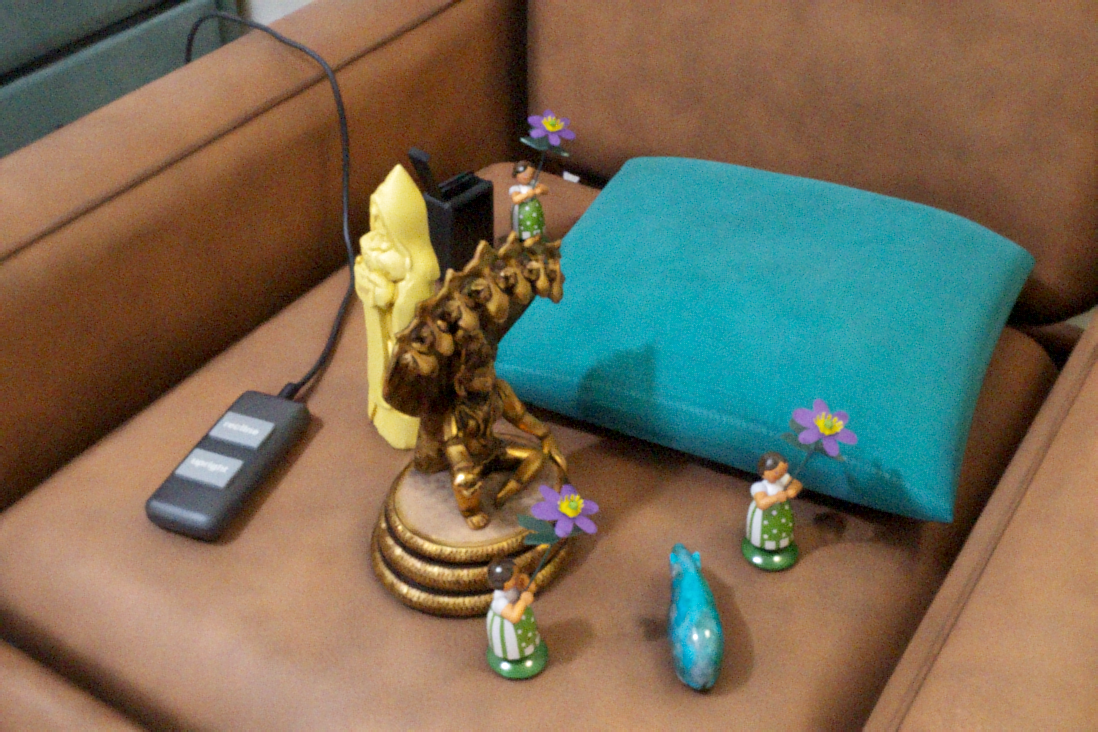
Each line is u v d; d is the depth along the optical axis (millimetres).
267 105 1004
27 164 892
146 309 944
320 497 846
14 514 843
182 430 897
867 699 761
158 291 949
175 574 797
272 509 838
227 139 976
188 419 906
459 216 999
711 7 1063
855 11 1001
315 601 781
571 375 856
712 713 725
